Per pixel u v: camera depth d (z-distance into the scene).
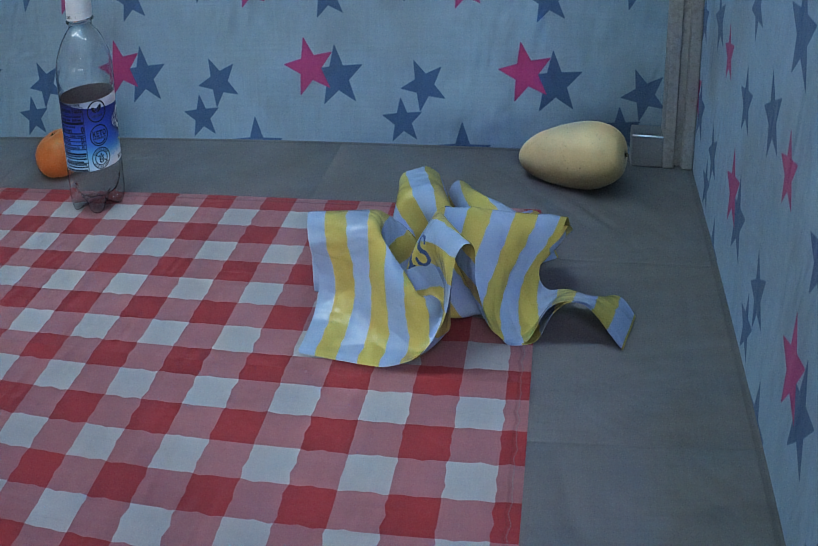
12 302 0.855
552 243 0.870
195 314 0.854
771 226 0.722
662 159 1.179
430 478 0.677
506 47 1.175
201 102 1.218
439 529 0.632
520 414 0.746
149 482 0.651
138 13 1.175
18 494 0.623
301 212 1.045
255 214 1.039
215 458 0.681
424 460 0.694
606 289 0.920
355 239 0.813
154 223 1.013
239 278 0.915
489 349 0.824
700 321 0.873
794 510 0.607
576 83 1.188
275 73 1.200
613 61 1.175
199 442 0.696
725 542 0.626
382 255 0.805
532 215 0.863
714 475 0.687
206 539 0.607
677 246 1.002
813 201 0.599
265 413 0.732
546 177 1.108
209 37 1.184
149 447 0.685
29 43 1.194
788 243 0.665
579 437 0.724
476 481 0.676
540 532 0.634
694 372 0.802
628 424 0.739
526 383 0.780
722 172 0.957
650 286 0.927
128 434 0.697
